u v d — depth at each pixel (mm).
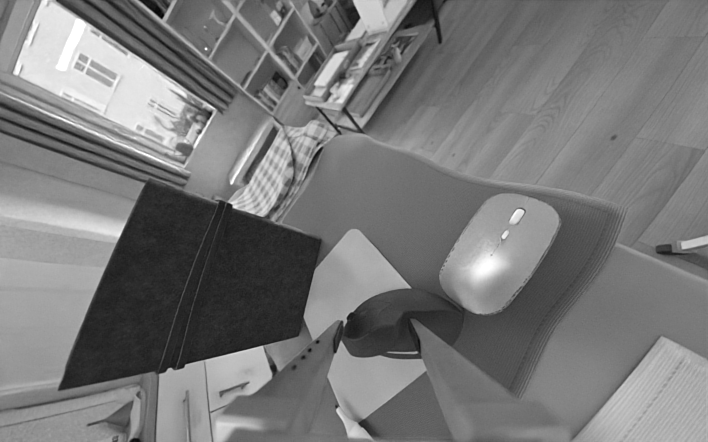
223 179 2391
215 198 2307
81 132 1414
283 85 2186
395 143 1427
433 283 179
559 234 137
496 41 1181
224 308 175
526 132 924
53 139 1379
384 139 1511
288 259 236
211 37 1664
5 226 399
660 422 84
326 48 2310
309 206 338
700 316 89
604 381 103
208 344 165
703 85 599
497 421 52
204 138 2057
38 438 570
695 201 549
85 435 646
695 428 77
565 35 942
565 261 130
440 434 140
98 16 1188
